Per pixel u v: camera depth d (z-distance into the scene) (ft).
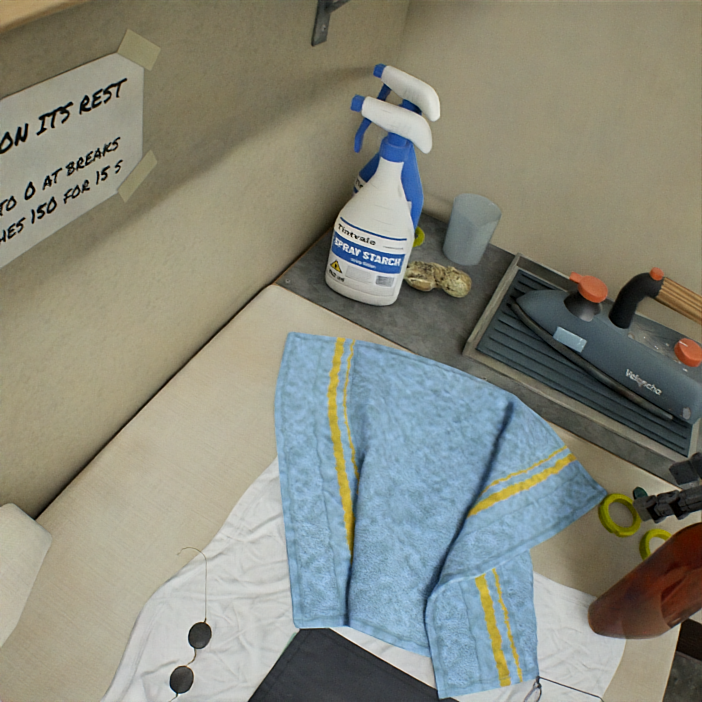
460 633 1.738
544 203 2.998
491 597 1.822
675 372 2.412
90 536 1.786
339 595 1.783
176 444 2.070
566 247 3.081
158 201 1.778
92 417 1.975
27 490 1.783
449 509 2.040
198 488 1.973
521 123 2.804
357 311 2.714
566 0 2.341
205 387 2.253
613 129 2.594
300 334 2.487
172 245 1.963
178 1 1.400
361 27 2.391
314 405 2.260
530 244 3.177
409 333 2.673
